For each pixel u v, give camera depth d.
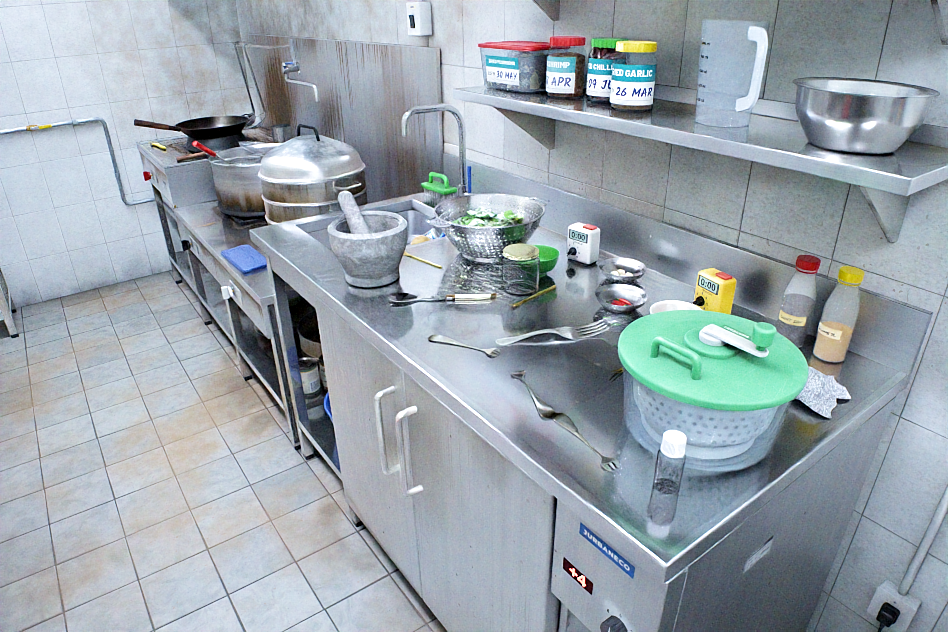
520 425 0.961
